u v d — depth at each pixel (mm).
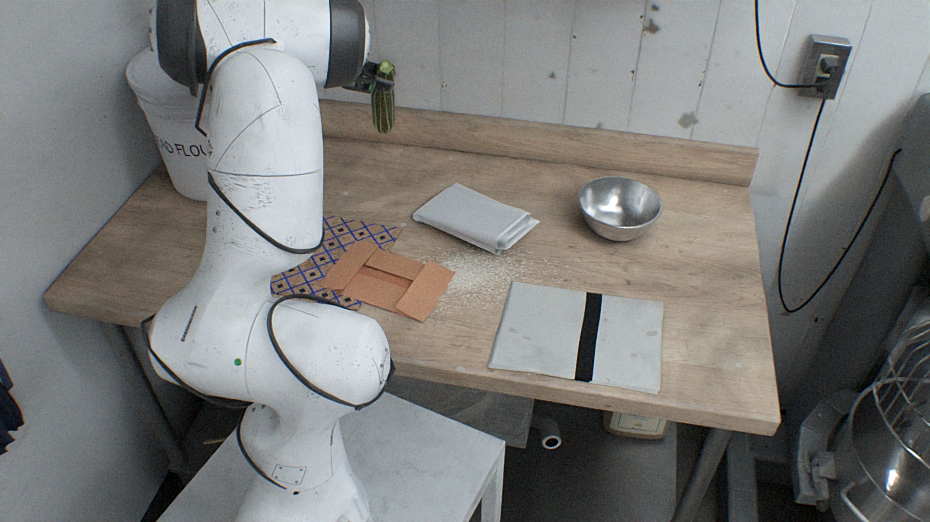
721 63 1400
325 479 830
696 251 1383
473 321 1248
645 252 1382
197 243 1410
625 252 1382
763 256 1689
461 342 1211
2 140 1191
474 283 1319
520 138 1591
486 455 1019
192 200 1518
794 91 1402
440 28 1485
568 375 1151
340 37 692
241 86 611
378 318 1254
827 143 1459
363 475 995
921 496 1551
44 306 1353
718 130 1499
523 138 1589
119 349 1457
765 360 1174
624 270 1343
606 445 1810
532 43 1463
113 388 1608
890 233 1436
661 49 1410
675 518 1436
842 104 1396
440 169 1596
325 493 842
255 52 629
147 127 1605
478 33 1474
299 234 659
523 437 1270
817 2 1277
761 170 1538
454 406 1252
